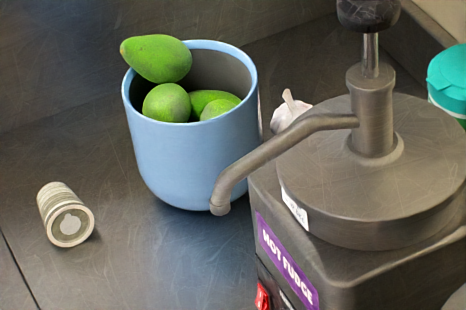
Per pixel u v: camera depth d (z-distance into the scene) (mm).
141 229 1464
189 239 1443
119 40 1624
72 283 1408
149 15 1622
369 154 1112
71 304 1383
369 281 1083
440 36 1529
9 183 1551
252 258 1409
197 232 1450
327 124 1075
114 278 1407
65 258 1440
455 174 1099
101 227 1473
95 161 1567
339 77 1648
